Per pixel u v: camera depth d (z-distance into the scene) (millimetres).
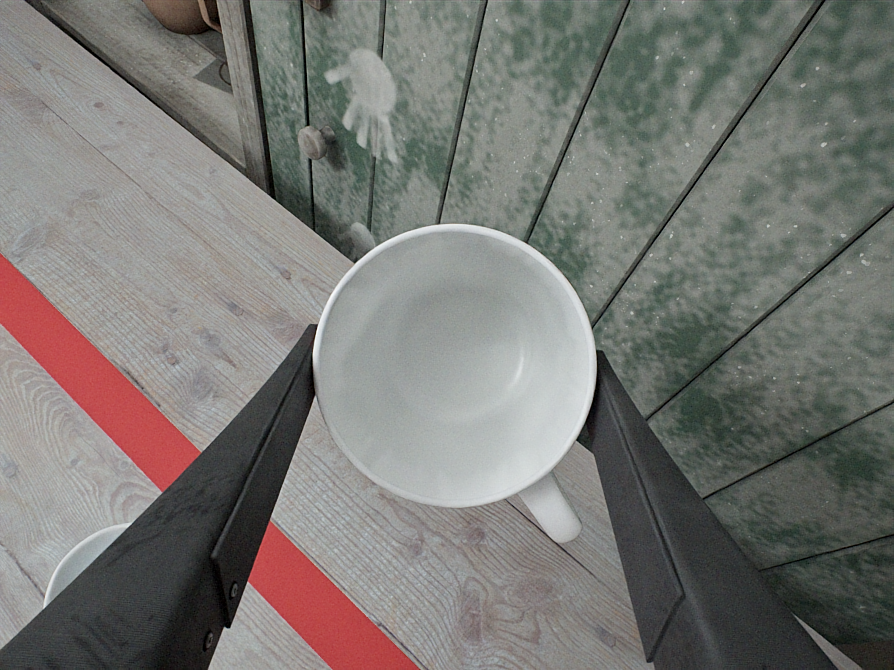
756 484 498
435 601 405
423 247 189
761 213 350
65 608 91
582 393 168
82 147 577
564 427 174
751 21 293
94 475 413
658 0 315
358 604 396
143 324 483
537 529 444
